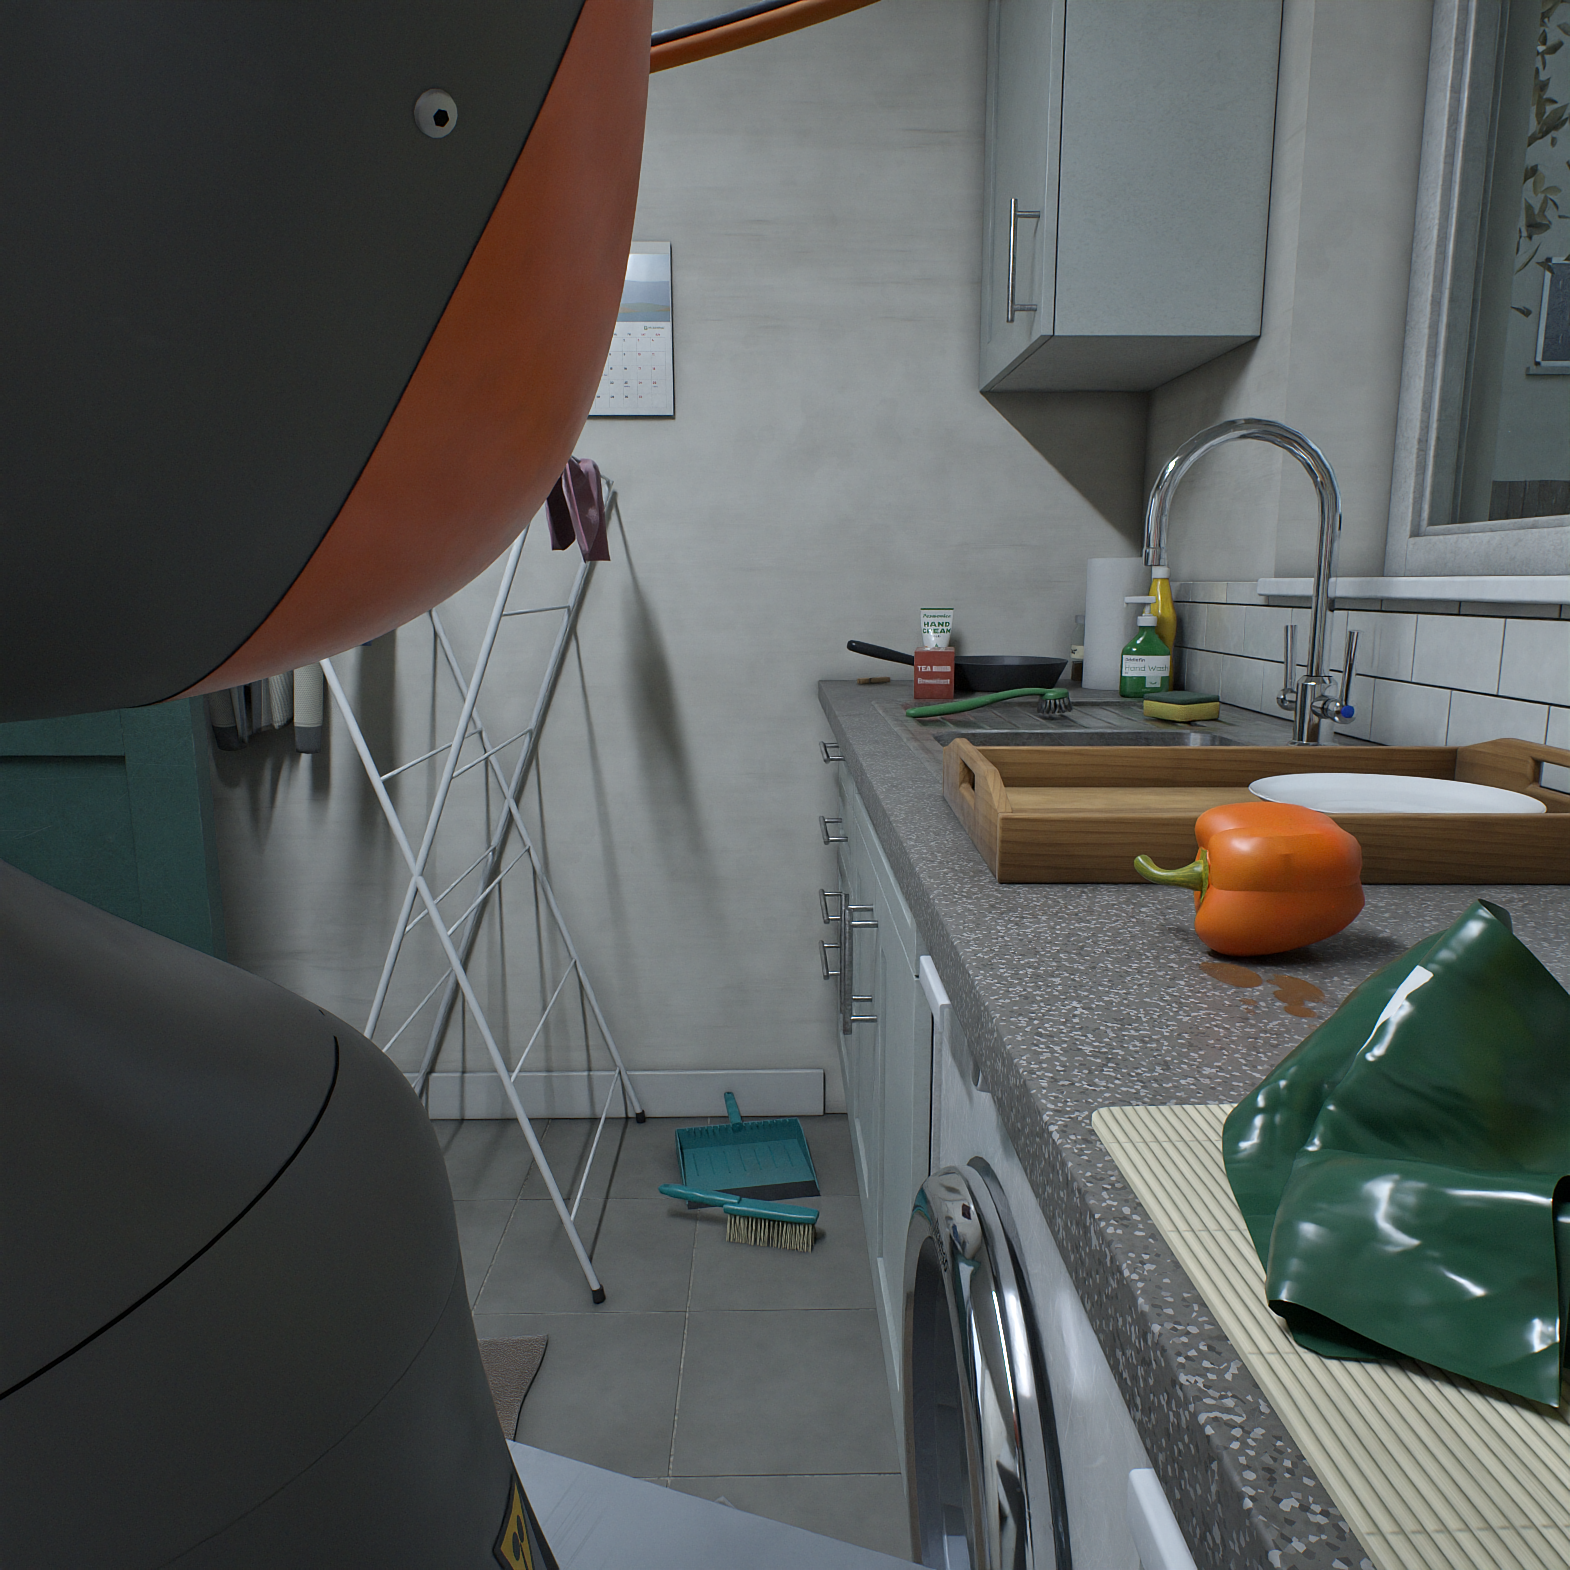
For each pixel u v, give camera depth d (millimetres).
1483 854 717
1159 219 1631
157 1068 185
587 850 2296
